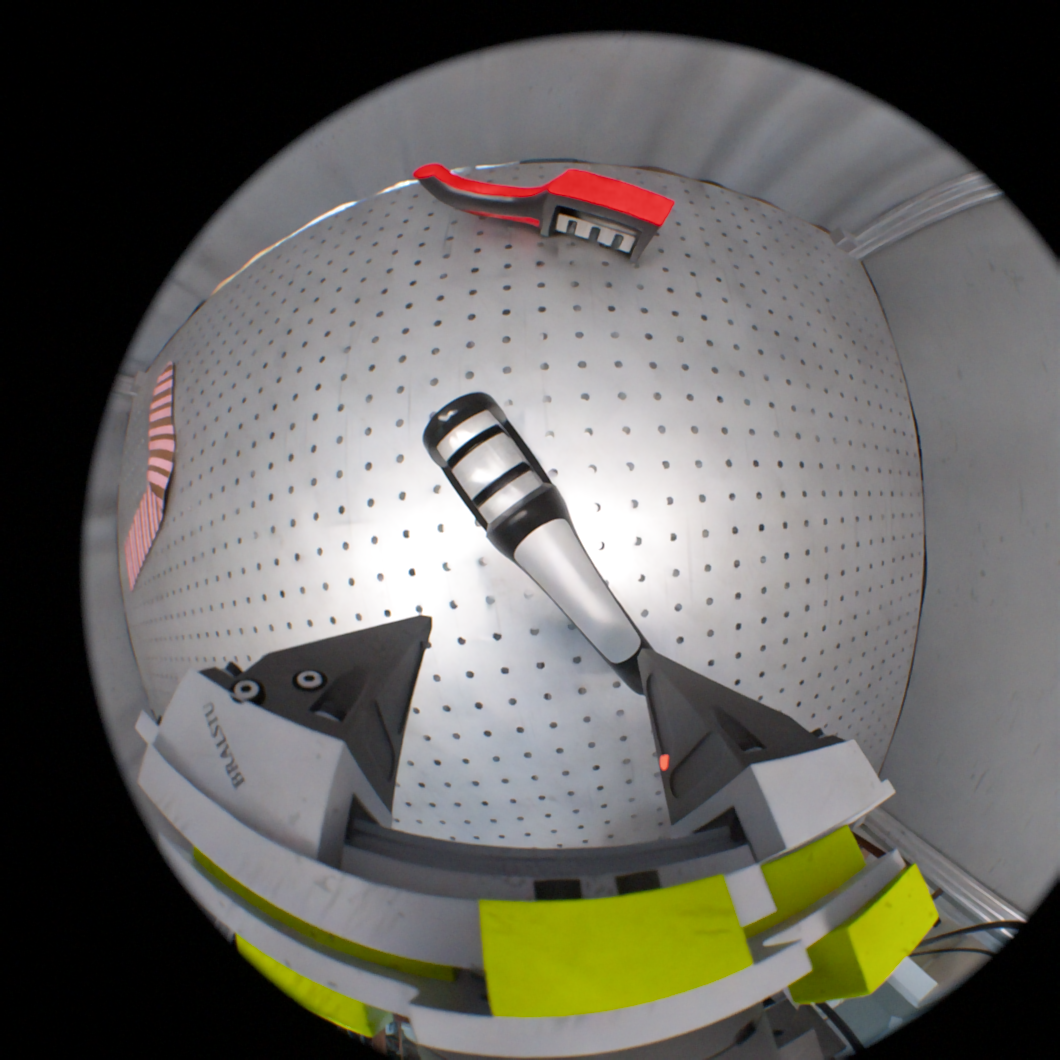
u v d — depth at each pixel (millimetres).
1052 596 126
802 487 248
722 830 56
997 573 207
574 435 203
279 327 123
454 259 159
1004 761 152
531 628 225
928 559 314
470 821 221
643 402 210
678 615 236
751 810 52
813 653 275
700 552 234
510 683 215
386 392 169
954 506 256
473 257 163
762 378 228
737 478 233
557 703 224
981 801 163
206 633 137
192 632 128
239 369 116
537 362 190
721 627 246
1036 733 115
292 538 163
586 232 165
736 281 211
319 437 159
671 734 88
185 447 101
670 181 178
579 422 203
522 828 233
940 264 132
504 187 122
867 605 288
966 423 213
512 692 216
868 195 124
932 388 241
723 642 248
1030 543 153
